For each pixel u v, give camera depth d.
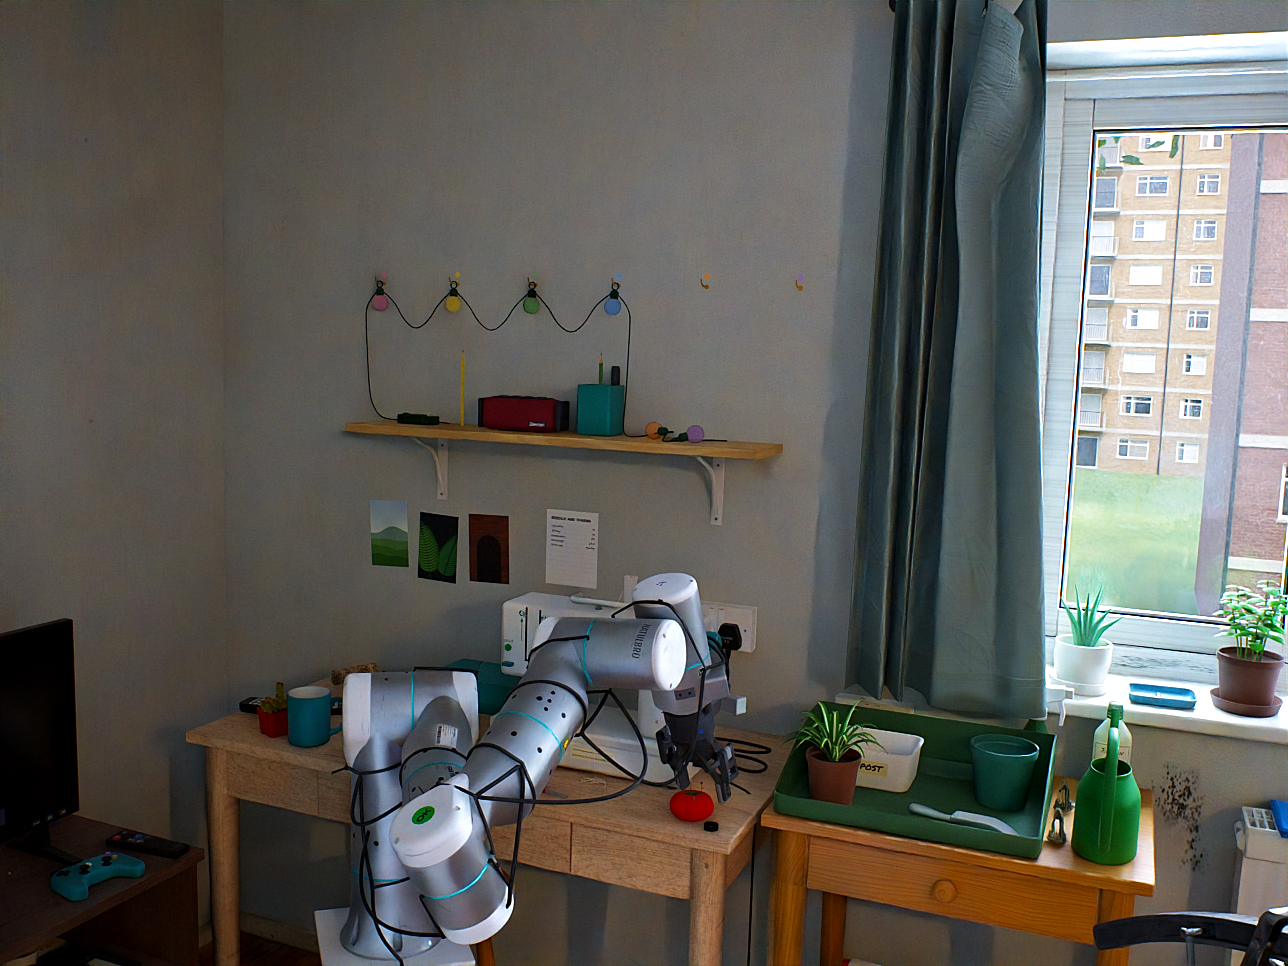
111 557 2.550
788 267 2.263
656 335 2.383
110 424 2.520
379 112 2.586
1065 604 2.162
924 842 1.828
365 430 2.464
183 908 2.258
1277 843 1.900
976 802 1.989
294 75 2.664
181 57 2.620
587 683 1.691
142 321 2.580
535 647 1.696
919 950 2.293
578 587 2.507
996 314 2.009
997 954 2.233
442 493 2.610
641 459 2.422
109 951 2.316
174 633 2.740
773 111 2.245
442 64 2.513
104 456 2.512
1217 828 2.059
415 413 2.624
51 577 2.407
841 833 1.875
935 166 1.981
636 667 1.636
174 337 2.671
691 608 1.716
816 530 2.293
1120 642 2.300
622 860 1.947
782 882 1.950
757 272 2.288
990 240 1.998
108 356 2.501
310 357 2.721
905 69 1.994
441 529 2.625
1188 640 2.251
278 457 2.785
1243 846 1.932
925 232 1.986
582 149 2.406
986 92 1.870
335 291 2.676
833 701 2.312
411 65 2.543
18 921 1.934
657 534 2.424
